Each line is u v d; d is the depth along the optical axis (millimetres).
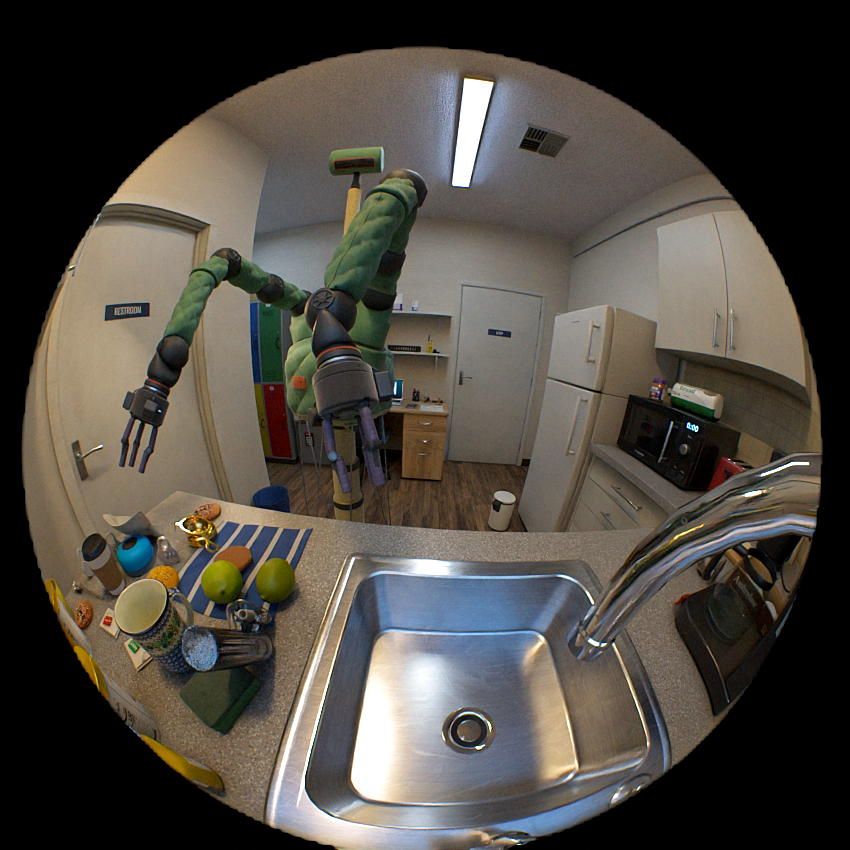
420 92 448
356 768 195
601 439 1195
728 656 112
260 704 174
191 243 721
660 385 885
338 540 466
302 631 283
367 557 428
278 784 84
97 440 486
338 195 1556
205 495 1180
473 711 300
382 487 2407
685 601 253
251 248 1121
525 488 1950
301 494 2174
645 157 422
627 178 730
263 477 1689
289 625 287
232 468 1341
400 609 435
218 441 1193
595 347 1066
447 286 2333
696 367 873
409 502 2201
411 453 2455
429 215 1991
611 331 991
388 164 1171
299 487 2280
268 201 1418
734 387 627
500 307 2387
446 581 406
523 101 408
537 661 382
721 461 545
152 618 175
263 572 301
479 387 2730
